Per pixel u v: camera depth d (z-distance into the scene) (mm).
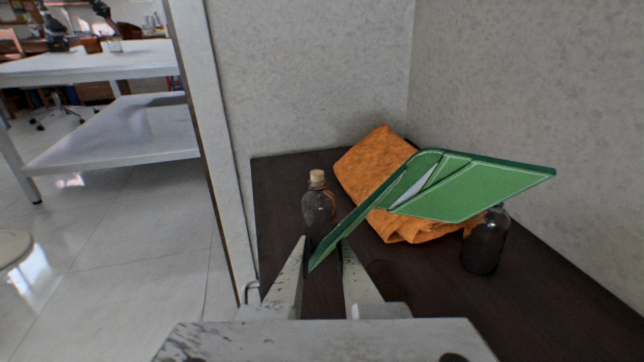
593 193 329
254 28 560
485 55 446
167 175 2235
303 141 676
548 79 359
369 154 514
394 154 492
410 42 634
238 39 562
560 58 342
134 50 2349
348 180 499
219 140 614
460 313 308
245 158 664
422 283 342
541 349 274
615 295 323
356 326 75
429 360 65
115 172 2310
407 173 190
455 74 516
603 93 306
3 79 1643
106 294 1307
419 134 658
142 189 2071
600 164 318
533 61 374
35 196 1934
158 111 2185
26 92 3841
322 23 582
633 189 293
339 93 647
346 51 613
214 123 597
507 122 425
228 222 699
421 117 640
